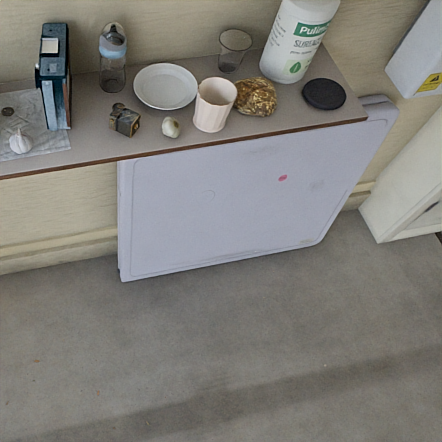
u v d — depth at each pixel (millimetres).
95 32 1009
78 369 1711
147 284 1880
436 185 1634
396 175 1812
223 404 1663
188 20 1034
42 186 1467
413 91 1197
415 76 1171
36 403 1651
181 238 1692
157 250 1723
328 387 1700
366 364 1743
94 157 977
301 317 1826
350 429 1632
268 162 1447
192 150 1326
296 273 1917
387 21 1166
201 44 1102
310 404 1670
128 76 1094
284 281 1899
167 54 1106
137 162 1319
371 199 1979
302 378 1713
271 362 1739
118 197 1512
